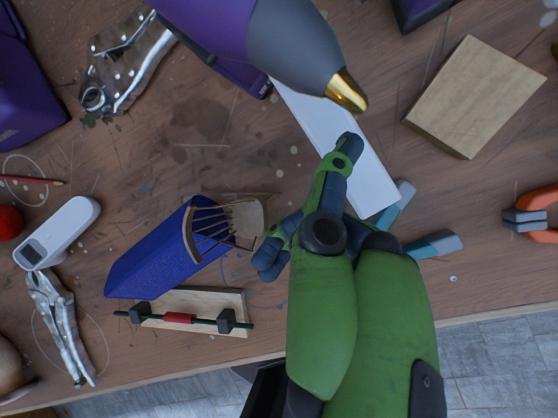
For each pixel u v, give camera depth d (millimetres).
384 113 216
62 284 382
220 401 1692
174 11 60
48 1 267
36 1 270
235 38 59
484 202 215
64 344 391
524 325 1084
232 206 234
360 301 75
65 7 264
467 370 1199
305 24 54
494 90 176
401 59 203
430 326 78
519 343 1108
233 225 241
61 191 333
